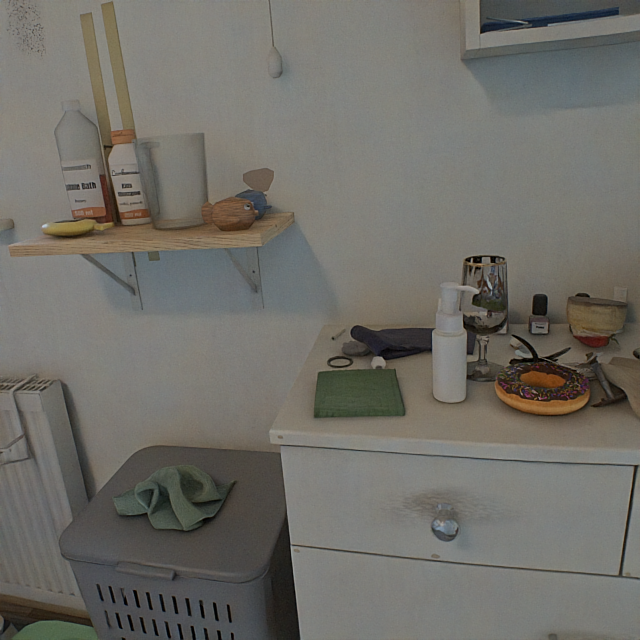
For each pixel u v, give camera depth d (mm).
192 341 1110
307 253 985
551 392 614
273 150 942
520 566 630
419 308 964
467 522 629
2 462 1229
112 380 1196
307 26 866
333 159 921
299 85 898
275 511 934
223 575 812
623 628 621
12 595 1382
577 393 610
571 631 640
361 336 849
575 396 607
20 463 1217
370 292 978
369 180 916
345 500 664
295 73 893
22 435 1165
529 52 788
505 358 785
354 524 672
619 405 629
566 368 636
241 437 1155
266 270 1017
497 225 887
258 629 861
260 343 1070
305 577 719
